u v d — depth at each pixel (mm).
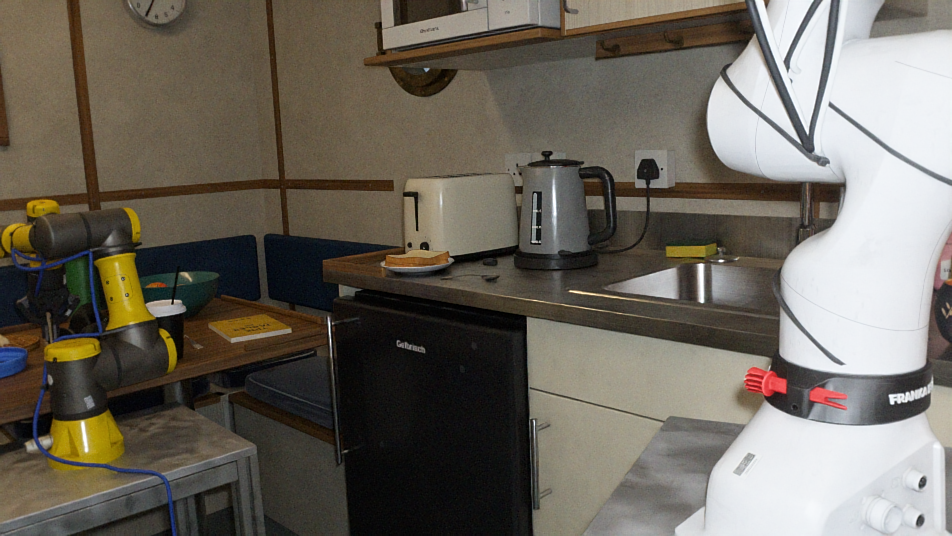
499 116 2154
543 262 1632
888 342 574
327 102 2716
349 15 2561
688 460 785
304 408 2267
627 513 680
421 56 1745
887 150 531
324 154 2772
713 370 1157
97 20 2613
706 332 1112
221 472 1364
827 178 606
